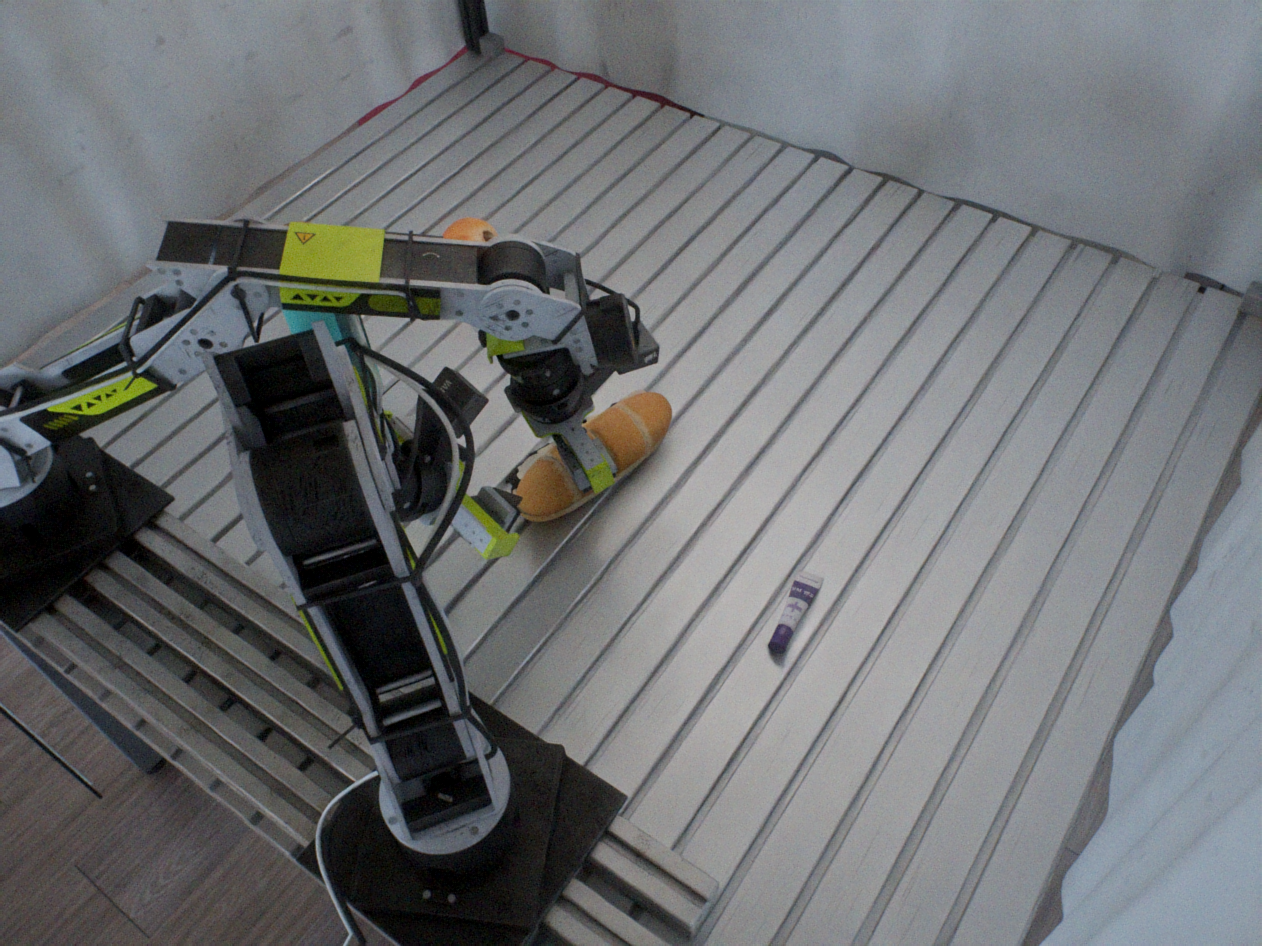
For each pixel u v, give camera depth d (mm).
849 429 1114
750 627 967
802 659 956
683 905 773
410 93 1586
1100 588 974
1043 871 815
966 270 1267
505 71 1613
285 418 638
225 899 1565
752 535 1033
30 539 992
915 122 1320
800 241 1318
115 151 1245
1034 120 1229
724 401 1149
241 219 812
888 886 825
